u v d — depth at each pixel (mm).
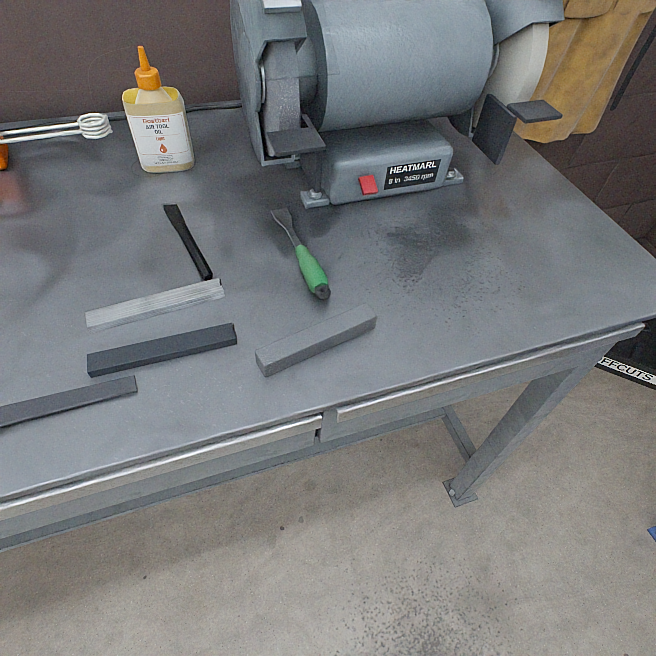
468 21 570
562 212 720
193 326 537
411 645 1102
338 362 517
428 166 688
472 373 540
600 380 1621
